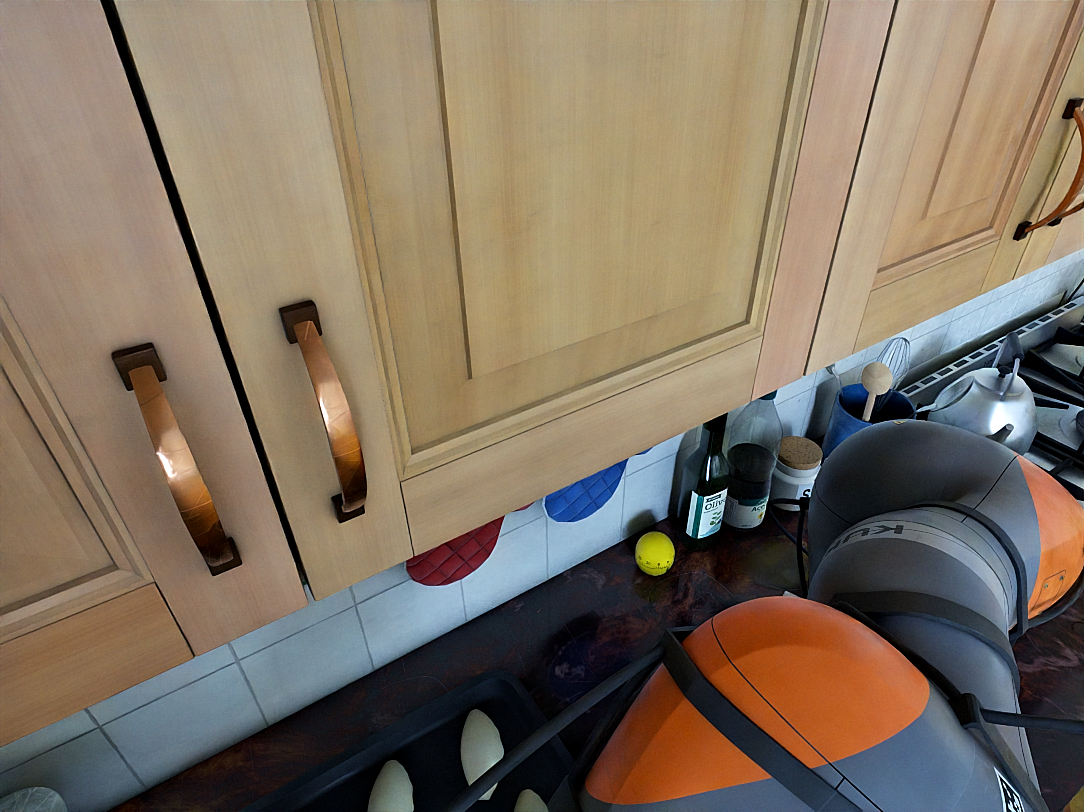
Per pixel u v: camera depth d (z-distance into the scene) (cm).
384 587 90.5
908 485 64.6
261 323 29.3
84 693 33.5
